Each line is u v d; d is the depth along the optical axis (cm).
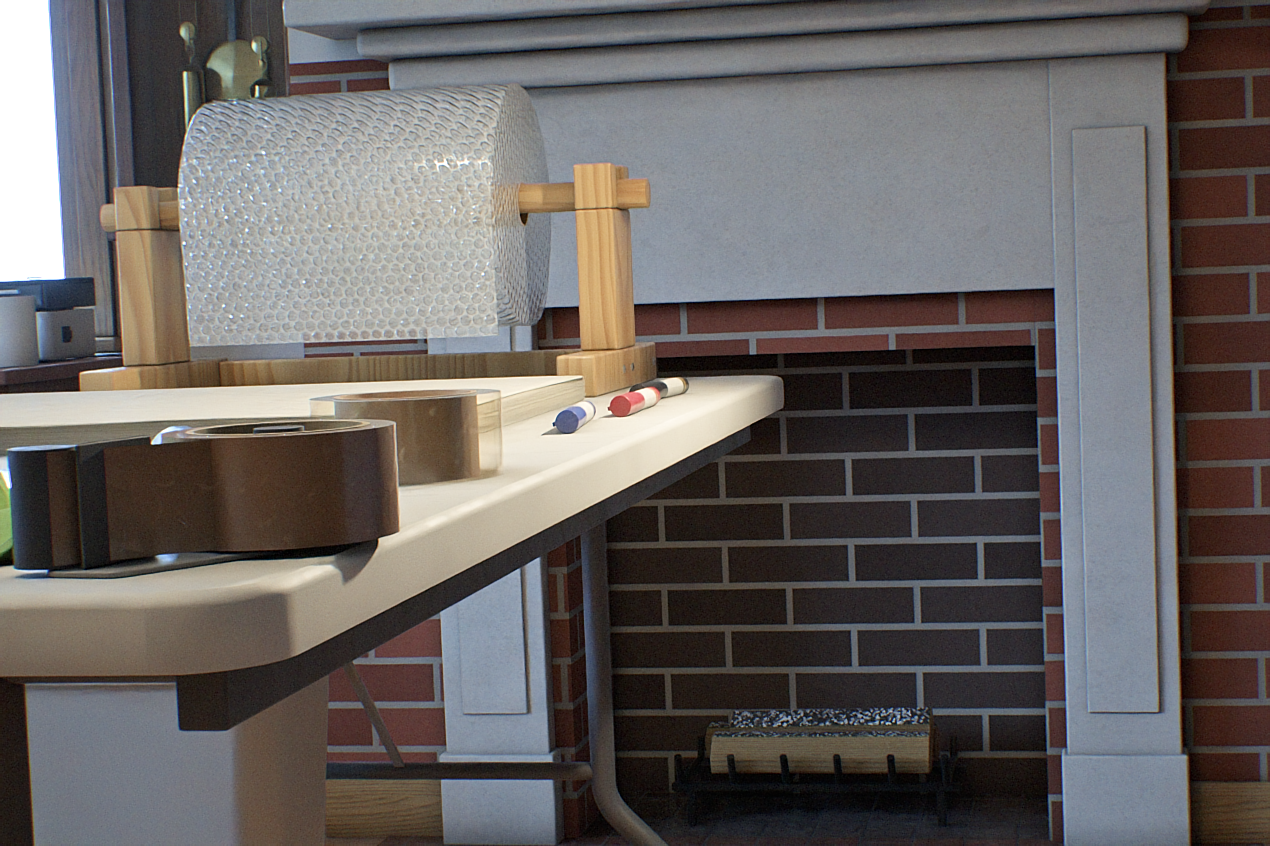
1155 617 325.1
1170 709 326.3
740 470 369.1
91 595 88.5
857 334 334.6
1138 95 320.7
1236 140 323.4
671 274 335.9
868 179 329.3
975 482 362.0
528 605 343.3
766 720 355.8
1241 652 328.7
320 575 94.1
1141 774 326.6
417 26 331.3
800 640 369.3
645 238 336.2
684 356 339.8
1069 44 318.1
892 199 328.9
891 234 329.3
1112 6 311.9
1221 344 326.0
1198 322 326.3
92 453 93.7
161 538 95.7
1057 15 314.6
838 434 365.6
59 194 398.7
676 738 374.5
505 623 343.6
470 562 116.2
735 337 338.1
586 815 354.0
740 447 368.8
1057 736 333.4
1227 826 329.8
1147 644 325.6
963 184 326.8
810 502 367.3
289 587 90.7
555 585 346.2
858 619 367.2
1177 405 327.8
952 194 327.2
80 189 393.2
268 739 211.3
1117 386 323.7
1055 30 318.3
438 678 352.2
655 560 372.9
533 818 344.5
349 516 97.8
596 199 216.1
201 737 210.7
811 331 335.9
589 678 226.4
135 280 225.5
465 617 344.7
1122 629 326.1
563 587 346.0
